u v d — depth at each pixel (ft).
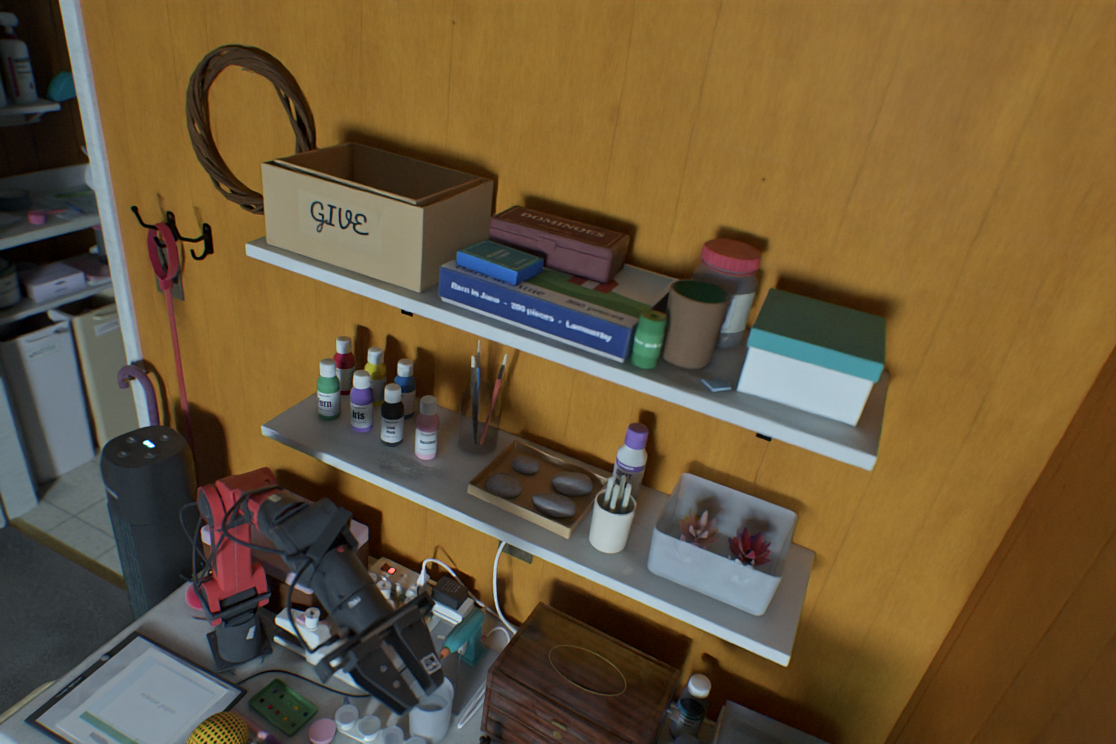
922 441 3.082
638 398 3.603
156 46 4.007
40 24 7.950
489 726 3.899
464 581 4.748
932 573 3.310
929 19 2.479
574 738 3.602
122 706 3.822
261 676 4.101
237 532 3.655
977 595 3.170
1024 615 2.589
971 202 2.647
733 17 2.733
